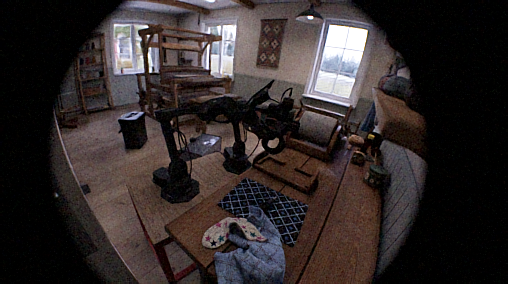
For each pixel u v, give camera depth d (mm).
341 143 1183
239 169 1115
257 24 3036
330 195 699
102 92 3425
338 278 395
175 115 654
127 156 2121
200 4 3212
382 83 565
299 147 1026
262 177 770
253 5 2906
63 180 236
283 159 935
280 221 556
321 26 2397
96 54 3188
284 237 502
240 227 476
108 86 3698
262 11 2878
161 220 724
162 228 690
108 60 3456
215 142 2169
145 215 735
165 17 4017
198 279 989
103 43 3007
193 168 1094
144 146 2393
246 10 3054
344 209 629
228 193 651
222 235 485
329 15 2254
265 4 2791
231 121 550
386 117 127
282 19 2712
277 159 885
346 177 831
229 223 483
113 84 3769
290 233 516
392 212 535
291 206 620
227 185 698
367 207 645
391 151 890
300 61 2820
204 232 498
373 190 749
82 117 3223
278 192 683
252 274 353
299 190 707
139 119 2194
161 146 2441
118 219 1293
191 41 4260
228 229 476
